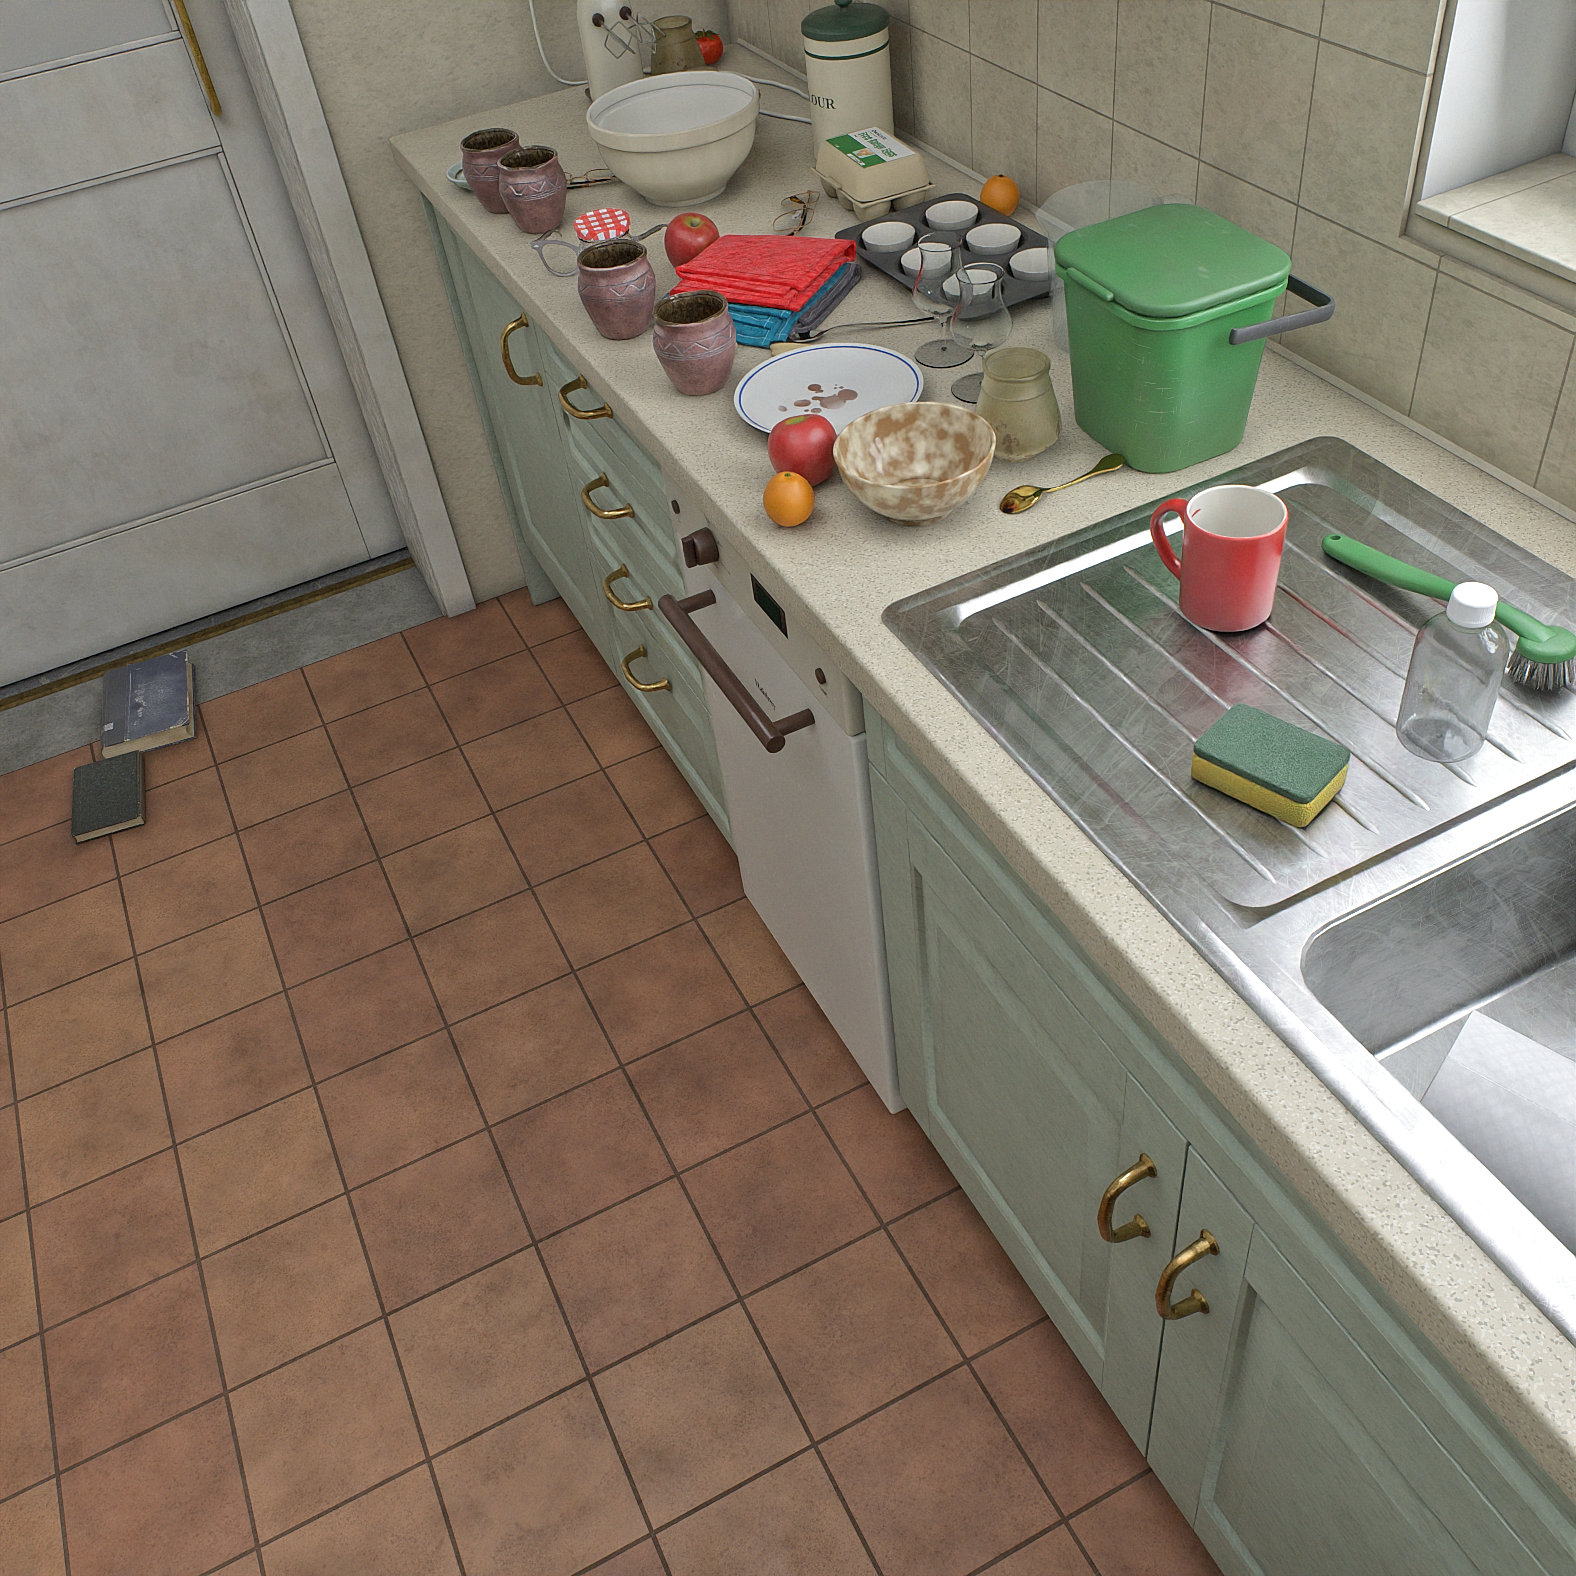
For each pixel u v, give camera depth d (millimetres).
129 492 2827
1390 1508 1033
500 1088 2095
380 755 2656
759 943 2238
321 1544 1667
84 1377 1845
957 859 1326
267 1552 1667
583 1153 2002
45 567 2828
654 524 1888
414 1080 2122
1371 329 1423
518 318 2086
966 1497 1627
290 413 2874
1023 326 1654
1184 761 1132
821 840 1676
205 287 2673
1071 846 1075
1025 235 1762
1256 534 1237
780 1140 1983
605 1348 1797
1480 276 1284
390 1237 1941
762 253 1758
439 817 2520
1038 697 1204
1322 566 1284
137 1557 1679
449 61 2359
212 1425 1782
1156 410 1358
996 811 1111
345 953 2316
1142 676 1209
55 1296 1932
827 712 1477
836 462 1363
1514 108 1308
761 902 2085
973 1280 1809
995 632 1271
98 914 2440
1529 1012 1131
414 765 2626
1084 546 1337
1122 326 1328
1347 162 1372
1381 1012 1090
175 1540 1688
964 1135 1643
